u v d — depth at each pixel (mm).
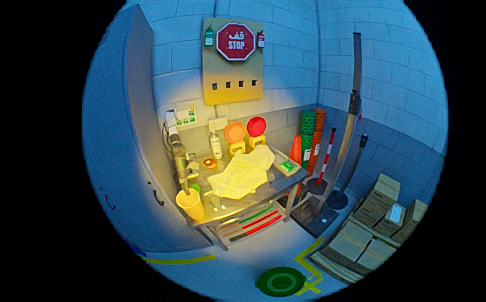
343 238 573
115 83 212
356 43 523
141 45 330
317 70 1441
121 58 197
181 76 717
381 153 954
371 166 1066
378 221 634
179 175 483
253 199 620
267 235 967
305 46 1223
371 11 599
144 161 360
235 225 919
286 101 1305
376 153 1010
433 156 328
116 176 255
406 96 634
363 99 1073
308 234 933
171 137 529
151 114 558
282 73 1171
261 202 617
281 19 963
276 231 1011
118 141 265
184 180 451
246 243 867
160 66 604
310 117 1324
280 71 1151
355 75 601
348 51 1059
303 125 1397
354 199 1237
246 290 320
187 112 818
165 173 572
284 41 1066
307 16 1102
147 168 372
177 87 725
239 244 848
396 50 583
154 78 604
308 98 1488
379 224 582
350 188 1321
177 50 635
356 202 1181
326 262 497
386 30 578
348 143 733
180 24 565
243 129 993
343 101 1290
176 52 637
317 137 1521
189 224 413
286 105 1322
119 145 270
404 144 703
